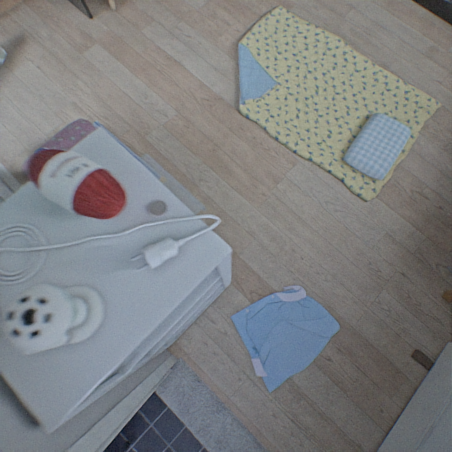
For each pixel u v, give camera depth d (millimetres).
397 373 1183
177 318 631
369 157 1353
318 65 1569
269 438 1116
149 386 792
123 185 486
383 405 1151
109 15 1664
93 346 419
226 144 1452
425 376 1181
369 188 1369
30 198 478
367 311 1246
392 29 1663
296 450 1107
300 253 1310
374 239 1331
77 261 452
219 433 1113
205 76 1560
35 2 1683
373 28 1663
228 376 1172
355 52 1587
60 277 445
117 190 424
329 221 1352
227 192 1384
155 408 1138
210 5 1693
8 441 368
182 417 1127
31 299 336
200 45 1615
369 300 1259
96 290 440
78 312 394
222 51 1606
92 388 405
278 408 1144
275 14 1652
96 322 421
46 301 335
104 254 455
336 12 1692
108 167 495
